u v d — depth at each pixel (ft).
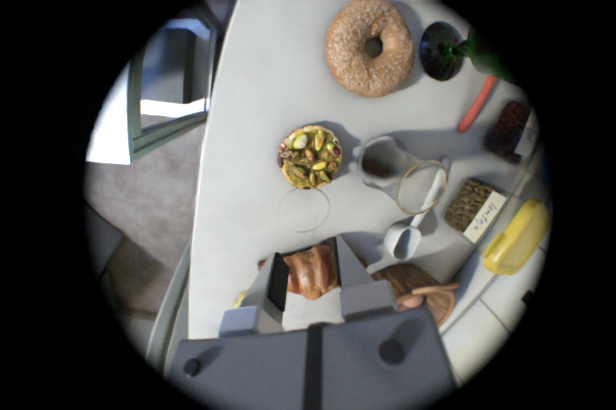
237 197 0.742
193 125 2.052
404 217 0.976
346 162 0.774
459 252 1.238
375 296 0.223
